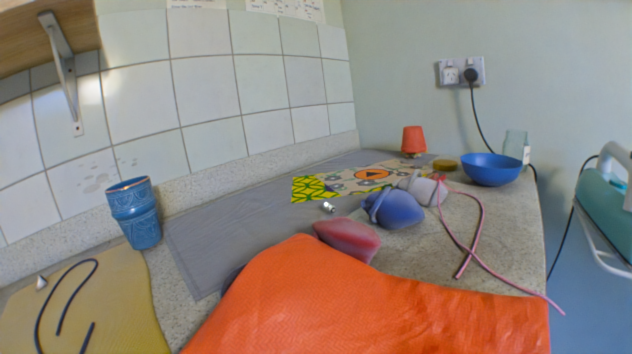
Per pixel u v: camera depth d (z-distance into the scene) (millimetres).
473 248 213
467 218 278
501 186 355
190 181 452
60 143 264
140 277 233
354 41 716
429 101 614
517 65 396
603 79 232
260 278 155
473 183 389
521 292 143
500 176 322
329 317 141
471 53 472
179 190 437
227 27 454
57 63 178
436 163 494
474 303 131
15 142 190
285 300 143
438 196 308
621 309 242
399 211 265
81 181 306
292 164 638
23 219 216
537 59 350
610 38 176
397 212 265
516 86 418
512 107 445
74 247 287
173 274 242
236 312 137
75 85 261
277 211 387
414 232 272
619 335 230
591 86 265
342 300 152
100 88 302
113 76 314
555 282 436
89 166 314
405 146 584
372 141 815
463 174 443
